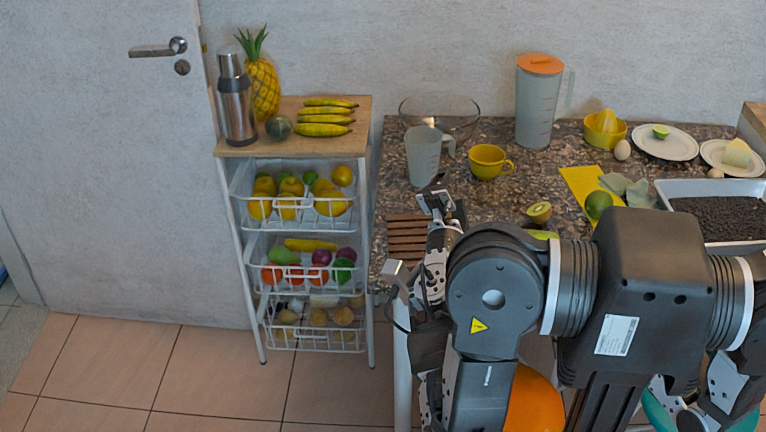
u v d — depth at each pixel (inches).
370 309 72.20
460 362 24.69
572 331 23.14
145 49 59.90
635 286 20.65
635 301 20.99
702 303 20.42
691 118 67.40
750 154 57.91
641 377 24.89
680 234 22.30
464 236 25.21
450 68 66.29
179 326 85.43
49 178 71.49
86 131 66.71
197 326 85.41
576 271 22.60
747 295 21.26
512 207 55.35
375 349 81.49
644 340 22.03
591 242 23.96
